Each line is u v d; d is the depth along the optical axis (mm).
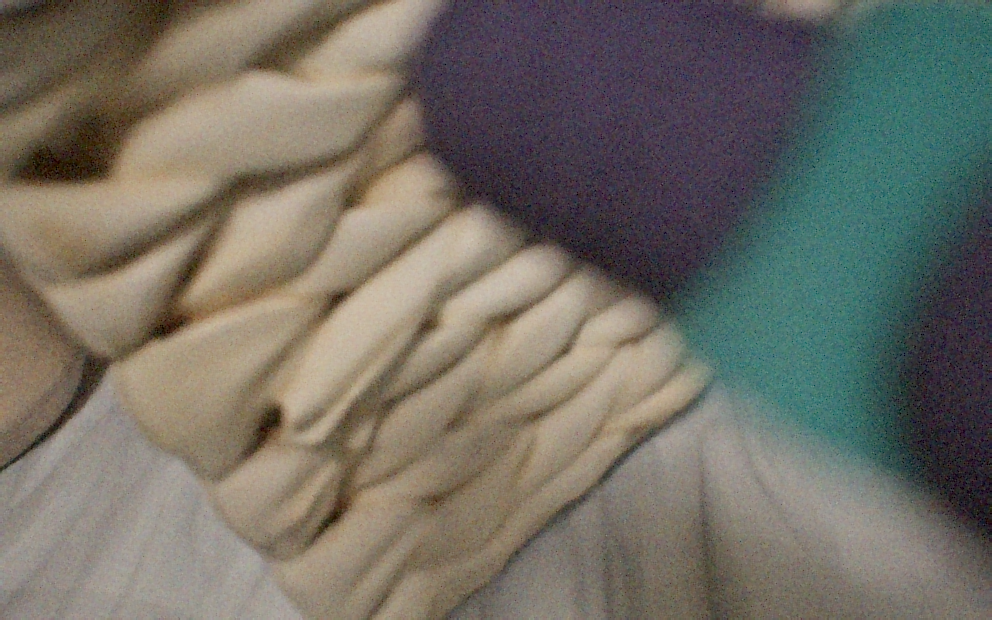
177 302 103
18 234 87
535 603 150
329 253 111
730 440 168
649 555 152
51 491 216
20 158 86
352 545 129
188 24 90
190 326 104
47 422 233
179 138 95
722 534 151
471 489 140
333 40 102
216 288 104
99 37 87
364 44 104
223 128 96
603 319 150
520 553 159
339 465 125
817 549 144
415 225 118
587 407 150
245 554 180
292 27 100
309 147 102
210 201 102
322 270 112
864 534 144
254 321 107
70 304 92
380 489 135
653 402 159
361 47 104
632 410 158
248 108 96
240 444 111
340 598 129
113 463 217
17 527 208
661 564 150
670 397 161
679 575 147
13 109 84
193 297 103
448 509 139
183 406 102
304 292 112
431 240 123
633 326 151
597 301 147
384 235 115
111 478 211
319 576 126
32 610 183
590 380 150
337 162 107
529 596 151
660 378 157
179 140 95
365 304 118
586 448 154
